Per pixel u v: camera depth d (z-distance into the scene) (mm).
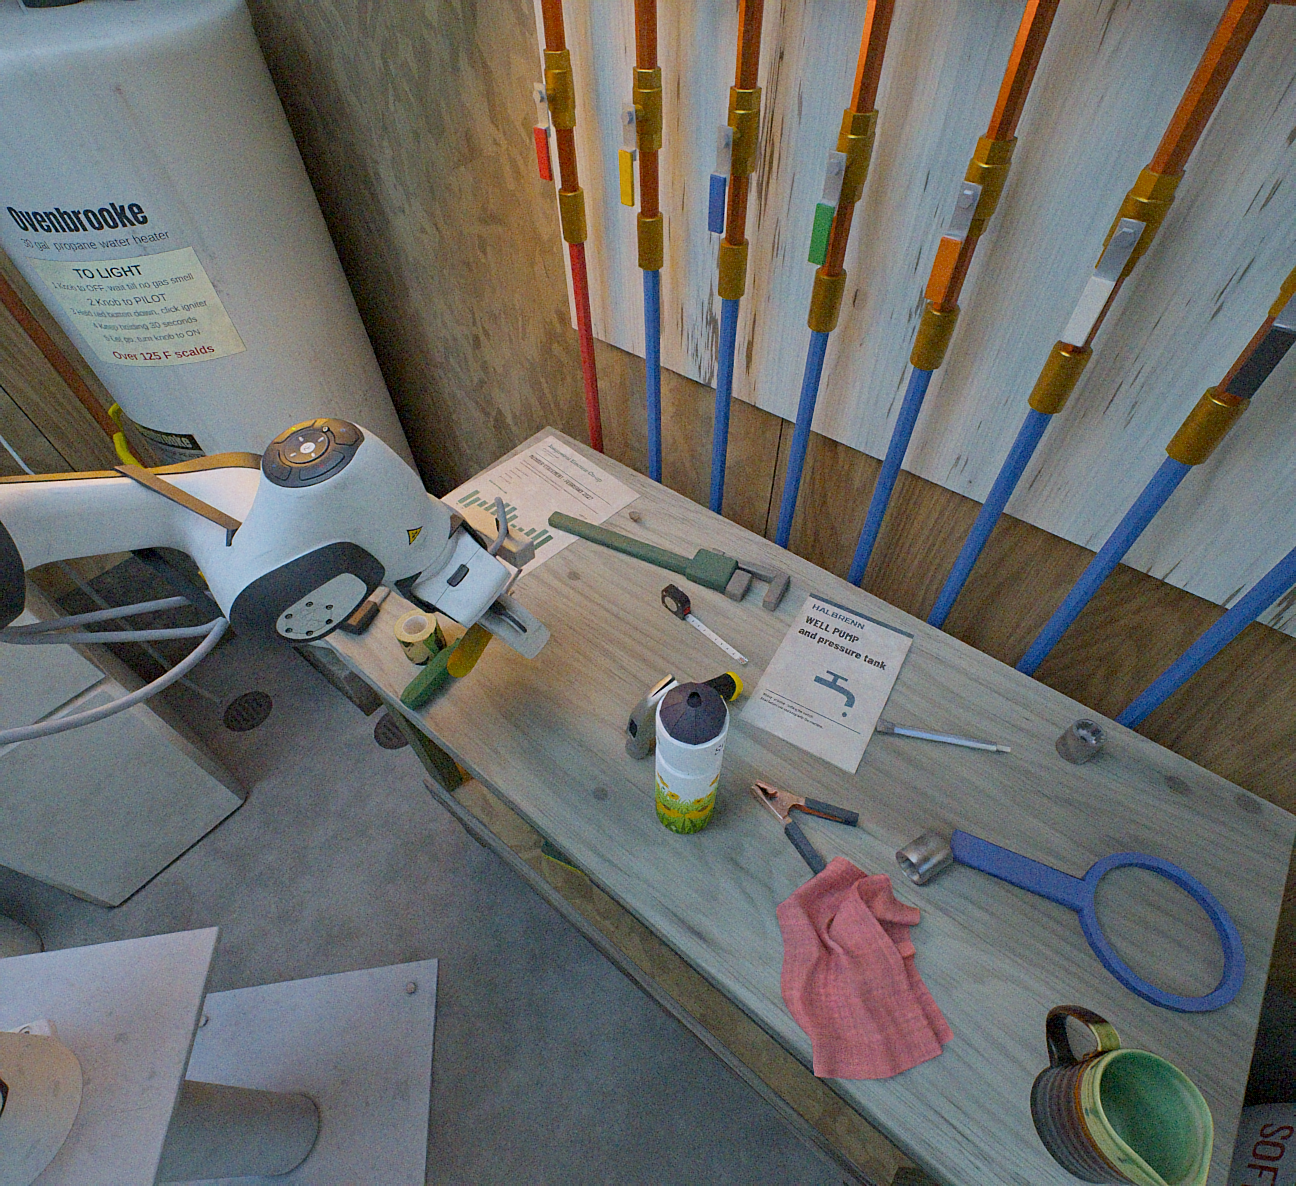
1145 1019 585
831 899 650
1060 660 893
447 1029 1328
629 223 875
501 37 847
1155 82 493
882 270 705
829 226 626
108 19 829
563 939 1429
